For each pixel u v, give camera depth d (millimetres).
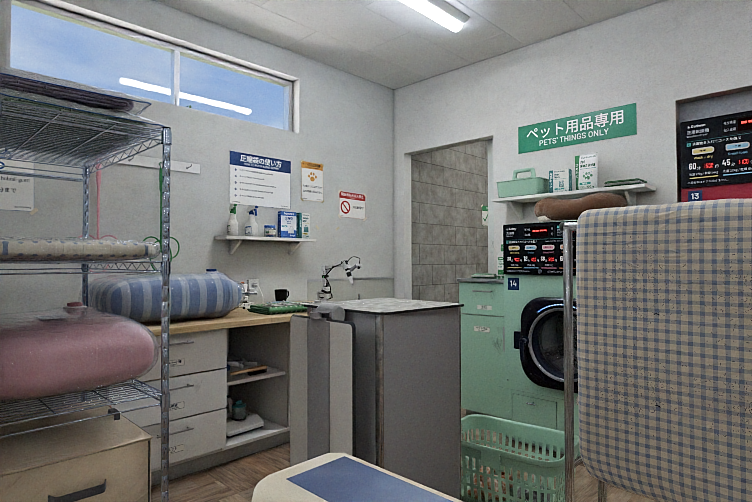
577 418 2513
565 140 3313
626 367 1526
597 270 1598
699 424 1388
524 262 2720
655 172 2927
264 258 3427
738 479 1327
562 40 3340
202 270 3096
